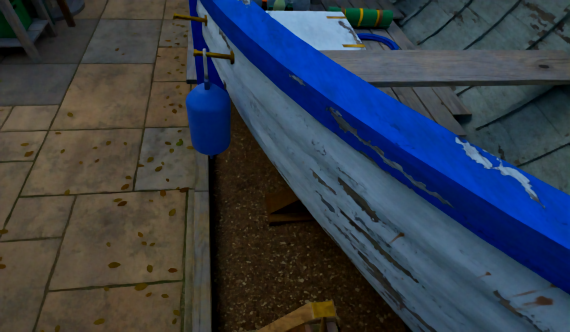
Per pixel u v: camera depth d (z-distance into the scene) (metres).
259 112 0.850
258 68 0.695
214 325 1.534
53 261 1.687
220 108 0.965
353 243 0.766
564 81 1.321
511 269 0.405
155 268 1.694
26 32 2.664
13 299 1.552
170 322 1.526
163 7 3.757
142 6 3.740
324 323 0.769
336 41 1.576
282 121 0.710
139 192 2.009
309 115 0.625
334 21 1.722
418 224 0.490
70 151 2.200
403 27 2.506
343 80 0.555
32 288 1.591
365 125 0.466
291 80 0.583
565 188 1.237
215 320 1.547
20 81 2.676
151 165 2.160
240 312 1.548
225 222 1.885
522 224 0.342
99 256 1.718
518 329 0.449
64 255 1.711
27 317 1.504
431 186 0.413
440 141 0.440
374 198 0.544
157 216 1.902
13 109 2.443
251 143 2.248
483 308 0.480
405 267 0.606
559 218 0.346
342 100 0.509
